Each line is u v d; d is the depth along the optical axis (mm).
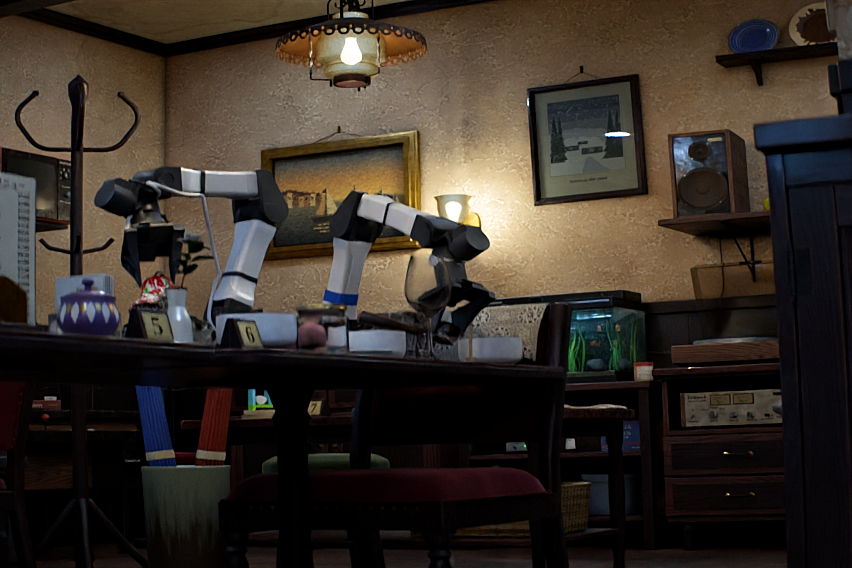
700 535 5775
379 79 6619
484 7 6415
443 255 3087
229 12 6637
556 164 6187
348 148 6610
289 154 6746
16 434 4018
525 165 6265
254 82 6921
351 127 6661
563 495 4407
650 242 5990
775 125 1671
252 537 4382
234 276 3006
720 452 5292
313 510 2967
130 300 6830
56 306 2289
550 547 3215
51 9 6453
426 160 6477
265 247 3059
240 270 3010
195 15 6662
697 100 5949
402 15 6591
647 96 6046
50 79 6488
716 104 5911
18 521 4001
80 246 4370
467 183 6379
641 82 6063
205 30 6919
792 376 1664
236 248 3040
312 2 6530
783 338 1672
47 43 6485
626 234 6039
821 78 5724
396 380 2994
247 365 2320
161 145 7106
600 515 5657
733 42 5858
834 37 5666
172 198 7073
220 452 4134
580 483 4281
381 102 6604
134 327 2168
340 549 5971
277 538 4327
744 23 5871
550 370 3131
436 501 2832
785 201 1685
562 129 6188
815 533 1635
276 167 6805
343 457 3872
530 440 3276
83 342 1972
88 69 6704
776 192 1690
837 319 1646
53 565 5253
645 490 5504
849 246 1655
